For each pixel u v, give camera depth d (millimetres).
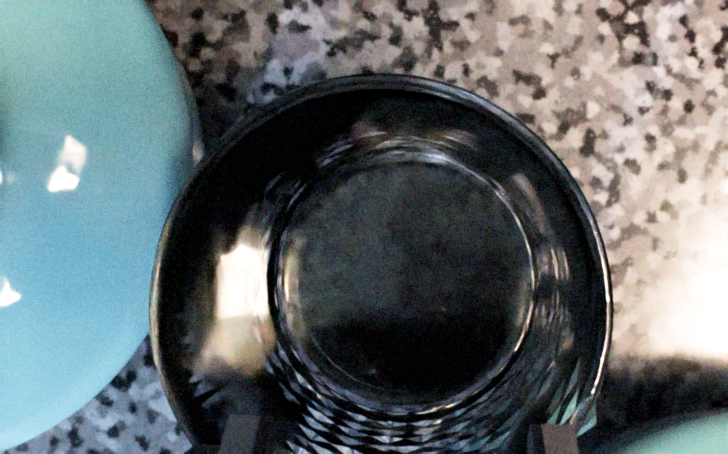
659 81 362
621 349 364
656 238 363
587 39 363
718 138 361
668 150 362
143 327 306
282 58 368
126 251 300
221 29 369
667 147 362
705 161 362
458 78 365
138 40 301
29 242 295
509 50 364
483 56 365
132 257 301
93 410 373
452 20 365
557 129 364
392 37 366
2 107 294
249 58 368
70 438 373
